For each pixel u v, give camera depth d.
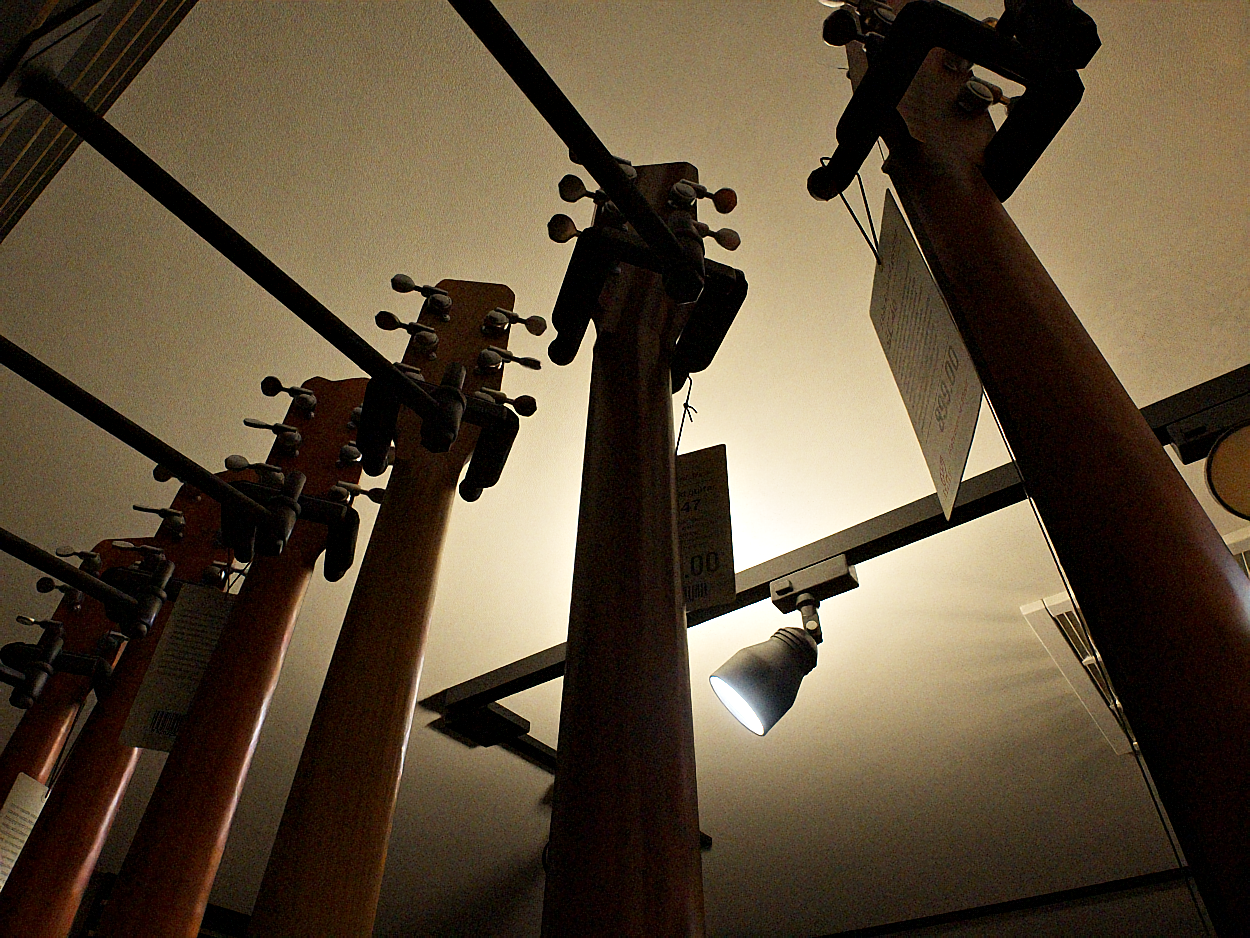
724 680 0.952
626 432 0.393
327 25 0.633
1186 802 0.165
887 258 0.329
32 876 0.532
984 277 0.291
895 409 0.912
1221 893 0.153
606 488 0.366
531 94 0.331
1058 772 1.586
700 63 0.650
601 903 0.244
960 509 1.006
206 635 0.571
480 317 0.611
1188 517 0.212
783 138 0.693
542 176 0.722
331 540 0.604
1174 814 0.167
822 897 2.159
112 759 0.597
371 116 0.685
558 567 1.131
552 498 1.029
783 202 0.736
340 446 0.663
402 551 0.472
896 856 1.929
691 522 0.407
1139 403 0.899
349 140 0.700
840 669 1.314
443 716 1.452
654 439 0.396
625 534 0.348
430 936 2.499
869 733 1.473
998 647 1.262
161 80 0.664
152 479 1.016
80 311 0.832
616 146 0.701
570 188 0.495
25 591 1.198
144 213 0.752
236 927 2.339
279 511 0.537
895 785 1.635
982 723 1.442
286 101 0.676
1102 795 1.665
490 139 0.698
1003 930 2.376
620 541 0.344
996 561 1.107
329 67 0.656
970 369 0.246
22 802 0.574
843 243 0.764
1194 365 0.859
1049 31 0.303
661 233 0.375
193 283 0.807
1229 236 0.749
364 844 0.362
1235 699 0.171
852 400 0.904
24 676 0.698
